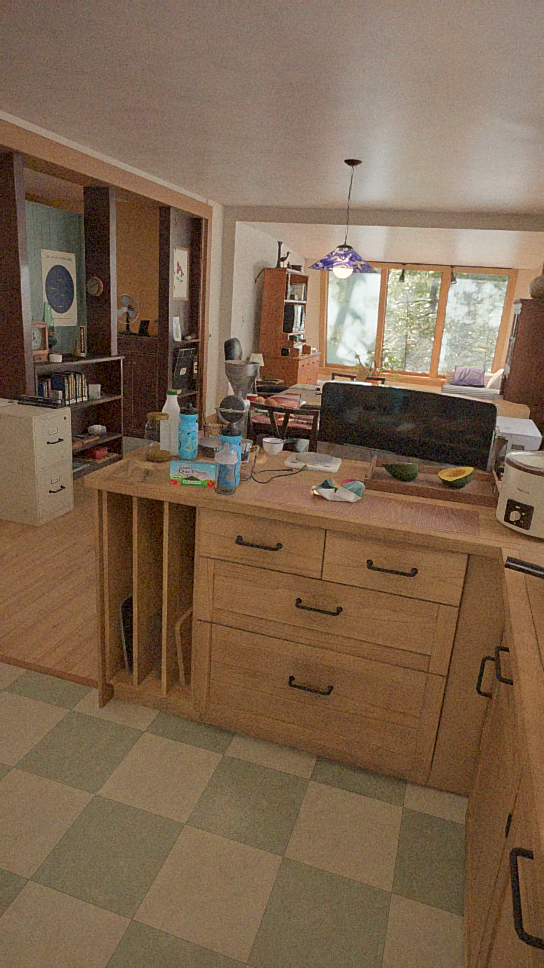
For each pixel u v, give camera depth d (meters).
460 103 2.826
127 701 2.283
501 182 4.451
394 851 1.737
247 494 1.888
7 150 3.625
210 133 3.662
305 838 1.758
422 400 2.515
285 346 8.149
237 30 2.217
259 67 2.558
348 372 10.175
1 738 2.059
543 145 3.419
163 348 5.916
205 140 3.838
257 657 1.974
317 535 1.785
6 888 1.553
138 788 1.893
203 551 1.920
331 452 2.766
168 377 5.990
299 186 5.162
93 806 1.816
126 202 6.812
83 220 4.872
